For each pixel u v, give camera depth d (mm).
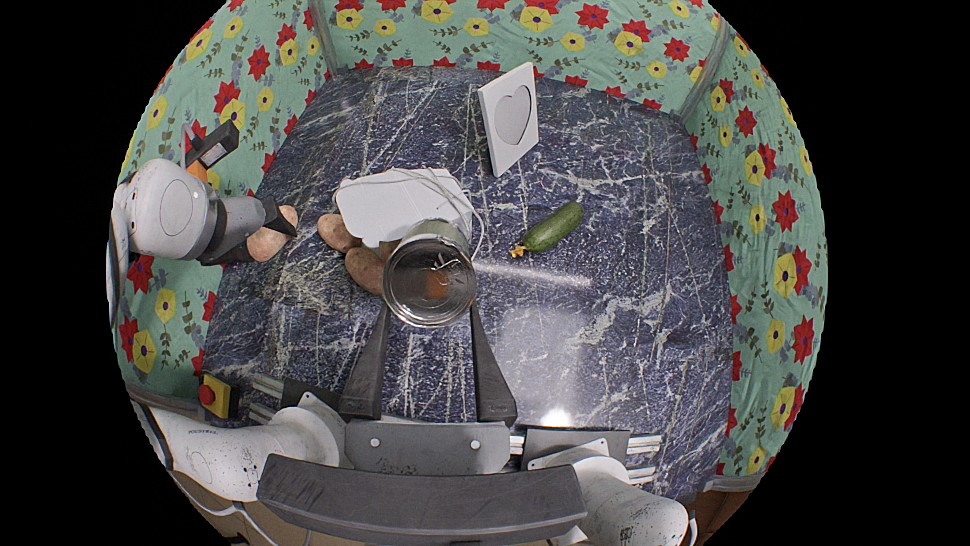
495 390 199
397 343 491
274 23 425
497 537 78
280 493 73
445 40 681
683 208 597
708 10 269
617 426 435
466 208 471
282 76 564
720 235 574
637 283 529
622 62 627
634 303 515
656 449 388
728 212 540
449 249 237
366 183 433
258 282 526
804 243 254
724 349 474
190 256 188
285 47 519
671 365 470
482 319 507
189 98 293
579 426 439
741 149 458
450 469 151
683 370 465
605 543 167
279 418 337
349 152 641
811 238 224
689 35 432
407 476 93
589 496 253
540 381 469
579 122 683
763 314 387
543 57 689
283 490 75
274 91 559
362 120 682
